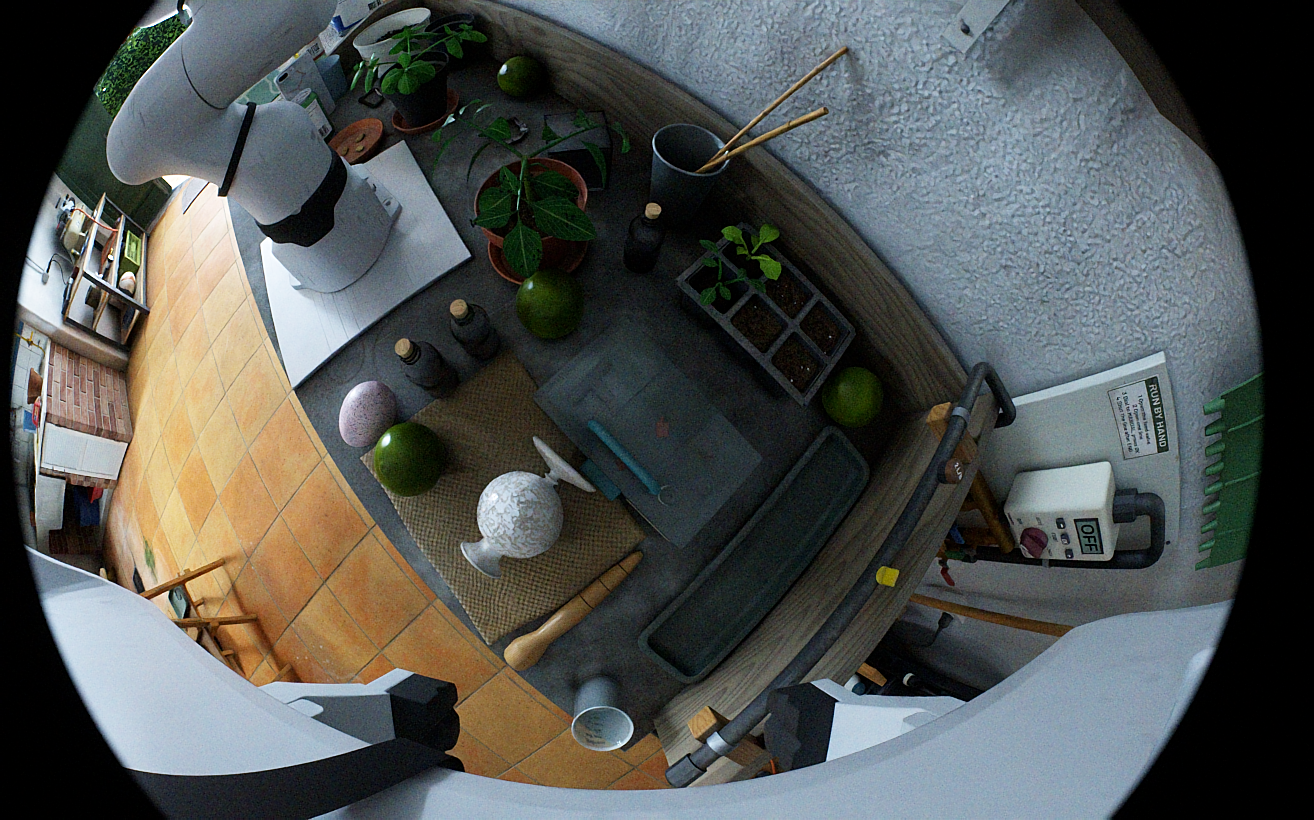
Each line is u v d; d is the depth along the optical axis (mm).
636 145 482
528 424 397
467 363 401
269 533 1011
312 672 926
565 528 382
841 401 395
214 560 914
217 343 1084
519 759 998
